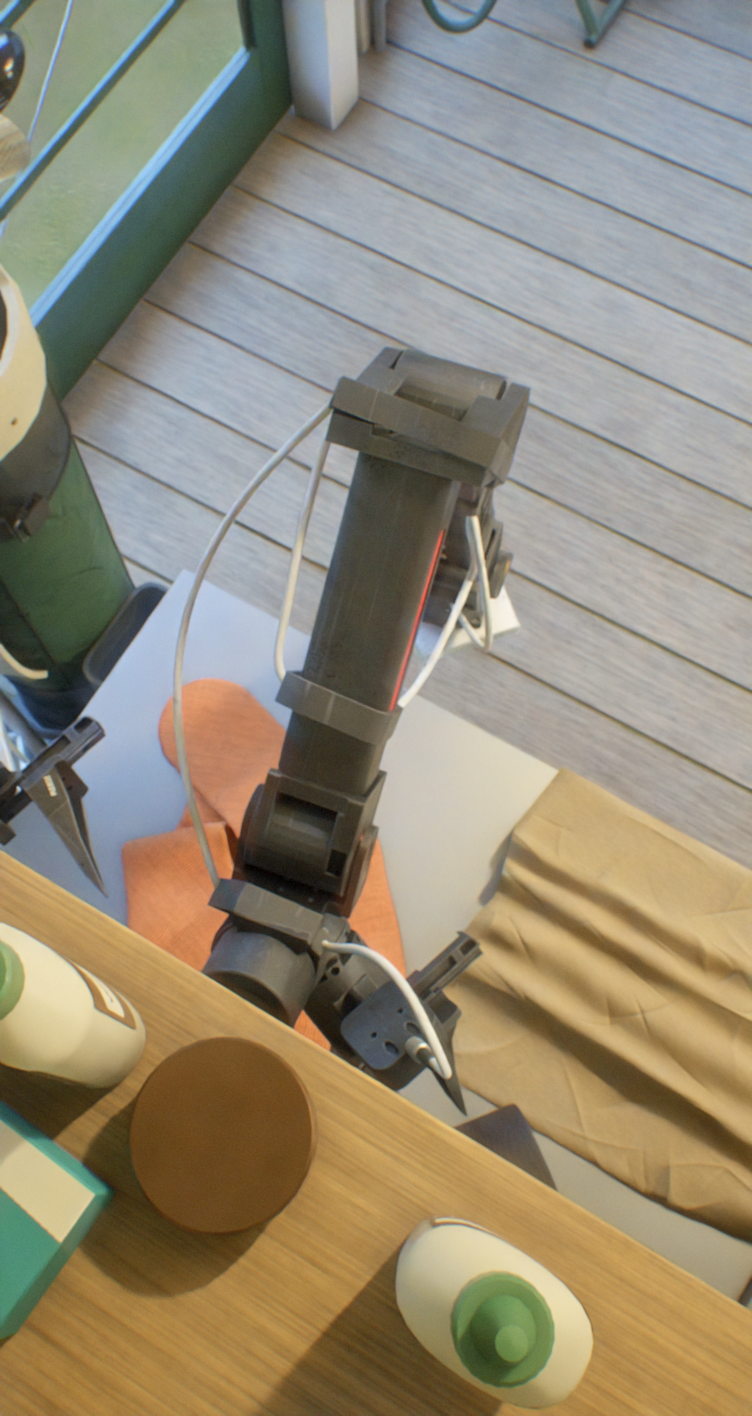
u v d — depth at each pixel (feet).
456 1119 3.129
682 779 6.293
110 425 7.113
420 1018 2.205
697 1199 3.016
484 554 2.988
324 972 2.520
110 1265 1.677
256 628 3.602
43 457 4.189
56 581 4.745
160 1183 1.630
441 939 3.282
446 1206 1.688
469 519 2.552
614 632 6.577
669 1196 3.035
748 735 6.360
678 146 7.652
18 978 1.369
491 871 3.339
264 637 3.592
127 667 3.575
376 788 2.395
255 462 6.999
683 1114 3.071
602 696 6.458
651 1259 1.658
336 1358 1.630
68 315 6.750
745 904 3.279
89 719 2.567
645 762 6.330
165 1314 1.655
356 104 7.850
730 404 7.022
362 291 7.367
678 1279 1.648
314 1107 1.692
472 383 2.283
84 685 5.580
